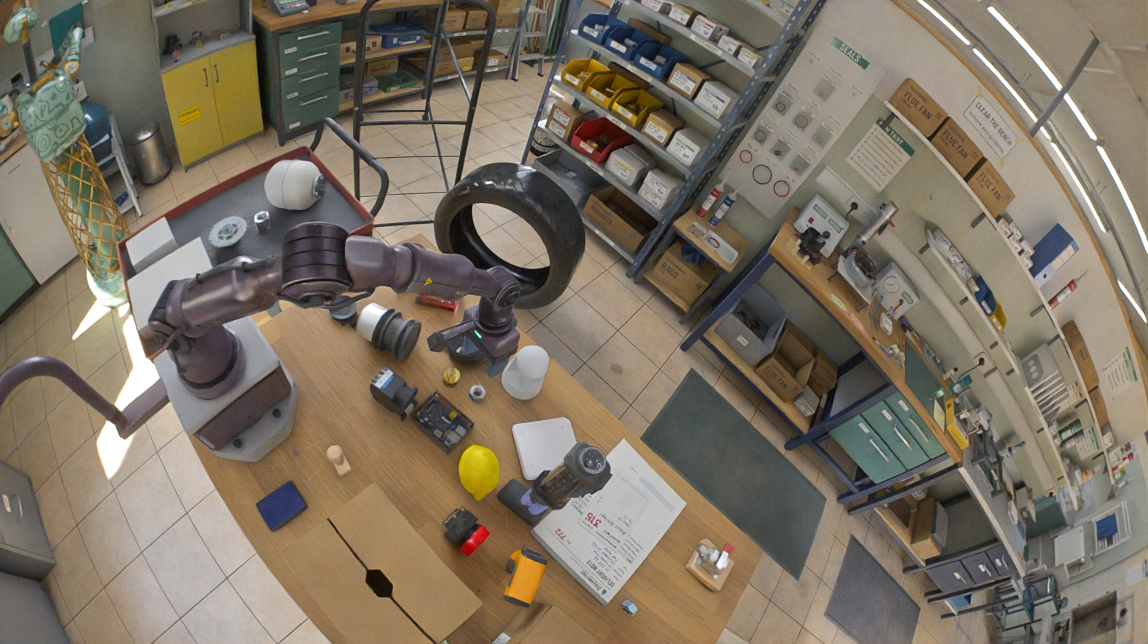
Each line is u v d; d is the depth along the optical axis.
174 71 1.263
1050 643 0.965
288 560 0.469
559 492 0.558
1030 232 1.040
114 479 0.919
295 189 0.878
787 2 1.182
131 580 0.763
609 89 1.938
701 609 0.727
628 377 2.031
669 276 2.286
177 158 1.816
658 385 2.064
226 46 1.441
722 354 2.079
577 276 2.296
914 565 1.801
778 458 2.051
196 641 0.784
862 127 1.457
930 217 1.428
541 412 0.877
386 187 0.973
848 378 2.029
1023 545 1.222
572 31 1.752
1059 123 1.319
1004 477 1.431
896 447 1.595
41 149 0.504
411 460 0.732
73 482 0.792
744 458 1.979
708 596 0.747
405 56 2.952
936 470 1.949
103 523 0.804
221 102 1.681
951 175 1.253
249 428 0.603
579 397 0.926
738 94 1.774
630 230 2.260
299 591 0.527
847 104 1.425
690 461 1.874
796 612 1.561
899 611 1.684
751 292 2.261
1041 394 1.089
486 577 0.657
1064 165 1.780
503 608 0.633
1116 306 0.702
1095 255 0.756
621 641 0.651
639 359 2.116
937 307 1.566
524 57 3.400
